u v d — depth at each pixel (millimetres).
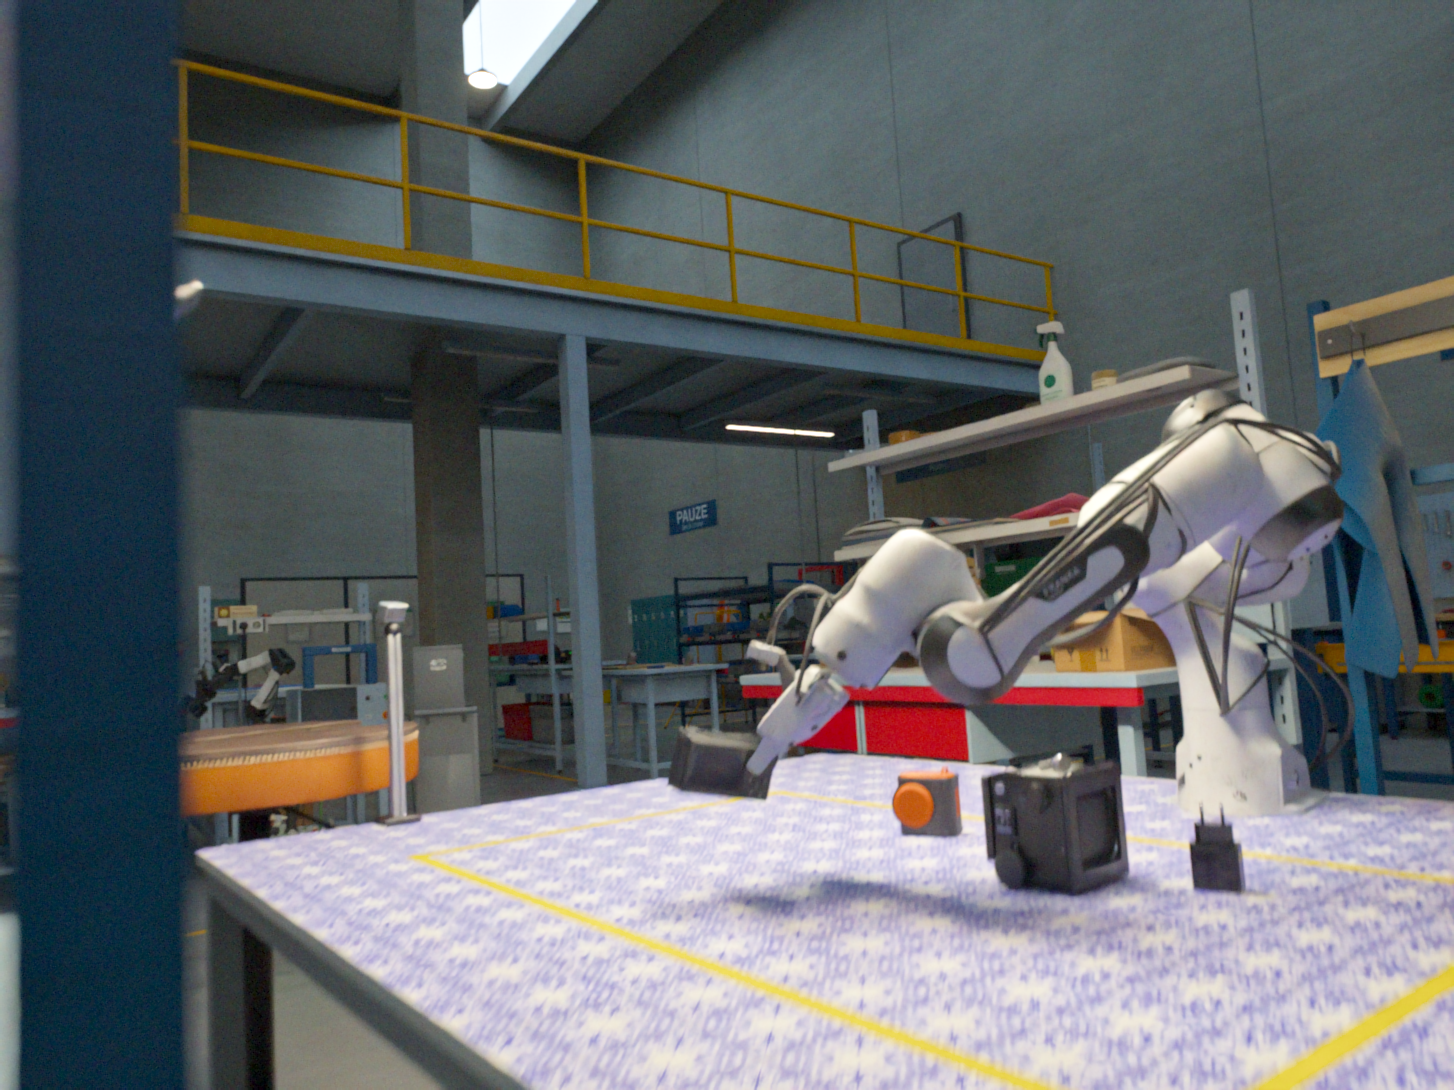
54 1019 251
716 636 11262
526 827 1627
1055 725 3017
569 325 7761
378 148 18238
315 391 9786
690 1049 704
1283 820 1336
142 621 271
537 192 19898
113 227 277
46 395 264
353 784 1787
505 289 7500
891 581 1099
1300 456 1131
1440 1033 657
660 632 16896
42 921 252
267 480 16628
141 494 274
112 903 261
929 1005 759
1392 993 729
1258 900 979
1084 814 1068
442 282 7239
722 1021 752
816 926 981
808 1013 758
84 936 257
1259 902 972
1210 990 755
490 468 18765
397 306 7041
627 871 1268
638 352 9348
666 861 1313
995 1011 740
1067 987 779
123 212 279
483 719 8814
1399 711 7674
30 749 255
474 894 1196
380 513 17576
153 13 288
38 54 271
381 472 17660
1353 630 2471
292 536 16749
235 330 8068
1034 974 812
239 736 2052
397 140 18448
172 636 274
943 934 932
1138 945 868
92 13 280
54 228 269
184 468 280
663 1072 669
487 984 868
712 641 11339
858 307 9353
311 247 6719
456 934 1029
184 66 6395
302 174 17454
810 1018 748
